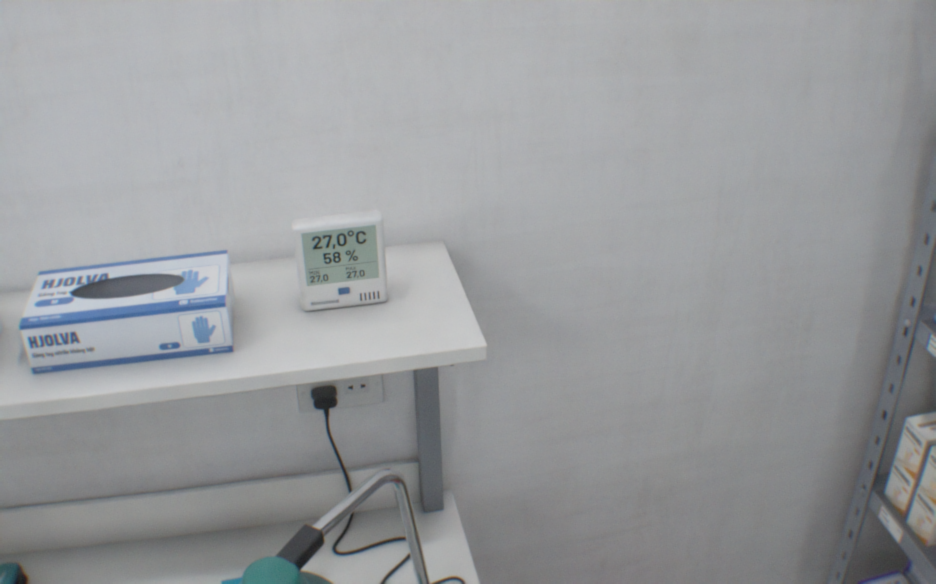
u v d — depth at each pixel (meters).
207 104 1.109
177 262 1.080
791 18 1.208
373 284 1.098
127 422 1.296
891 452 1.662
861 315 1.483
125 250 1.175
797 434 1.580
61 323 0.976
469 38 1.138
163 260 1.085
